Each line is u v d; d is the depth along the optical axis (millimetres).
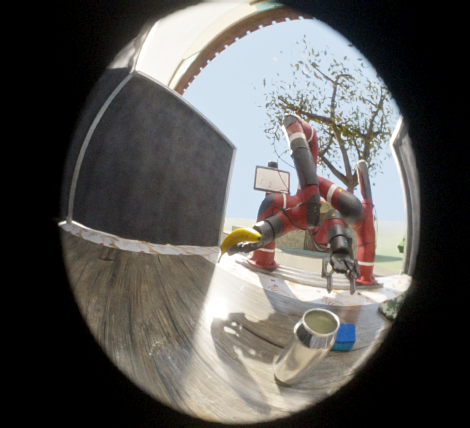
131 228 392
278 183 660
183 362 54
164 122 484
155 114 409
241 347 114
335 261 211
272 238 360
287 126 369
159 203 542
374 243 204
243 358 89
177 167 639
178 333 107
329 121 2642
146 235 482
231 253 292
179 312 161
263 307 248
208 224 889
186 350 79
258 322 187
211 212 916
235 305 247
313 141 410
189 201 747
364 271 213
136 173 398
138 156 391
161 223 559
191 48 574
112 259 155
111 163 244
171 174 598
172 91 418
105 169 212
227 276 429
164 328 100
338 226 267
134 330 51
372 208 242
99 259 96
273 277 484
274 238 364
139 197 436
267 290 351
